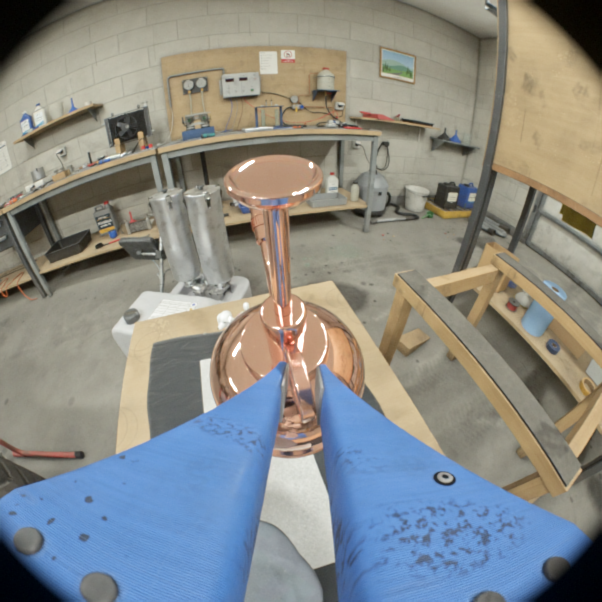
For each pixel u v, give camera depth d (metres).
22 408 0.846
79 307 1.517
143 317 0.906
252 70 1.562
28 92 0.898
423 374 1.097
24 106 0.955
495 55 1.502
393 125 2.198
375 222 2.368
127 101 1.404
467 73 1.864
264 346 0.134
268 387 0.082
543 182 0.626
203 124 1.507
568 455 0.243
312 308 0.169
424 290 0.610
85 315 1.449
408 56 1.695
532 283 0.641
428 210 2.764
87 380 1.056
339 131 1.568
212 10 1.114
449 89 1.994
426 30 1.494
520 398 0.355
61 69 0.943
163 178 1.944
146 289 1.653
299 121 1.965
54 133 1.268
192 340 0.556
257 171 0.060
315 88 1.791
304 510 0.295
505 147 0.733
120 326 0.868
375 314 1.418
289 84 1.719
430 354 1.183
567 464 0.231
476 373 0.441
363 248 1.999
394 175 2.591
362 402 0.073
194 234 1.038
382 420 0.061
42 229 1.706
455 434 0.853
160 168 1.878
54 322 1.390
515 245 1.256
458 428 0.871
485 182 0.886
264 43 1.434
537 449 0.283
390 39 1.560
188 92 1.514
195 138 1.526
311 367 0.127
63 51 0.842
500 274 0.794
